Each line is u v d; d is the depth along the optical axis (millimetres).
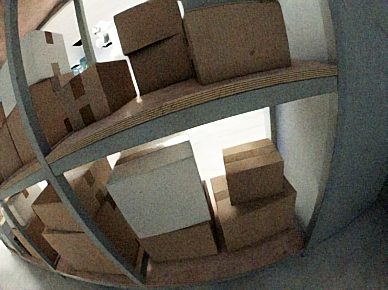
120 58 1103
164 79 473
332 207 435
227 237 558
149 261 662
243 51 261
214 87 247
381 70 219
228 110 266
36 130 266
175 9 380
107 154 292
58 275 690
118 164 521
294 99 258
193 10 225
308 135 478
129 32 388
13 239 655
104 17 3532
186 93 265
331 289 357
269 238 601
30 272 661
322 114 374
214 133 1838
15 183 324
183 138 537
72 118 379
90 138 272
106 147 285
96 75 330
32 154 392
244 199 549
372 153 347
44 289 563
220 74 276
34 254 680
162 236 557
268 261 520
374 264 288
